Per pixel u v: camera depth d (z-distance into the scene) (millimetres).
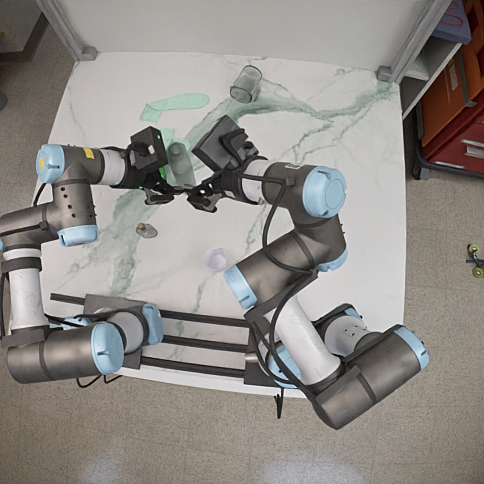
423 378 1501
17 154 1768
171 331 879
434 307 1569
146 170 556
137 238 929
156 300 895
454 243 1632
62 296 879
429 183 1698
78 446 1453
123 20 913
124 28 948
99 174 529
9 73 1895
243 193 488
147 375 859
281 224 932
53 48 1922
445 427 1447
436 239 1637
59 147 471
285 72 1031
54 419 1480
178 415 1488
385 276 899
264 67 1036
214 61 1043
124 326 578
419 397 1483
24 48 1817
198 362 862
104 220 941
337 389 417
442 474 1396
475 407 1460
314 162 967
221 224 934
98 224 939
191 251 920
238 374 839
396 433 1451
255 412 1488
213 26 928
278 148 977
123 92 1026
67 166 477
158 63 1046
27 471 1419
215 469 1434
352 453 1438
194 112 1005
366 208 938
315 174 389
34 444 1451
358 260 909
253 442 1459
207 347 850
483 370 1497
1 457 1430
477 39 1016
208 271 909
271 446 1454
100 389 1513
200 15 886
